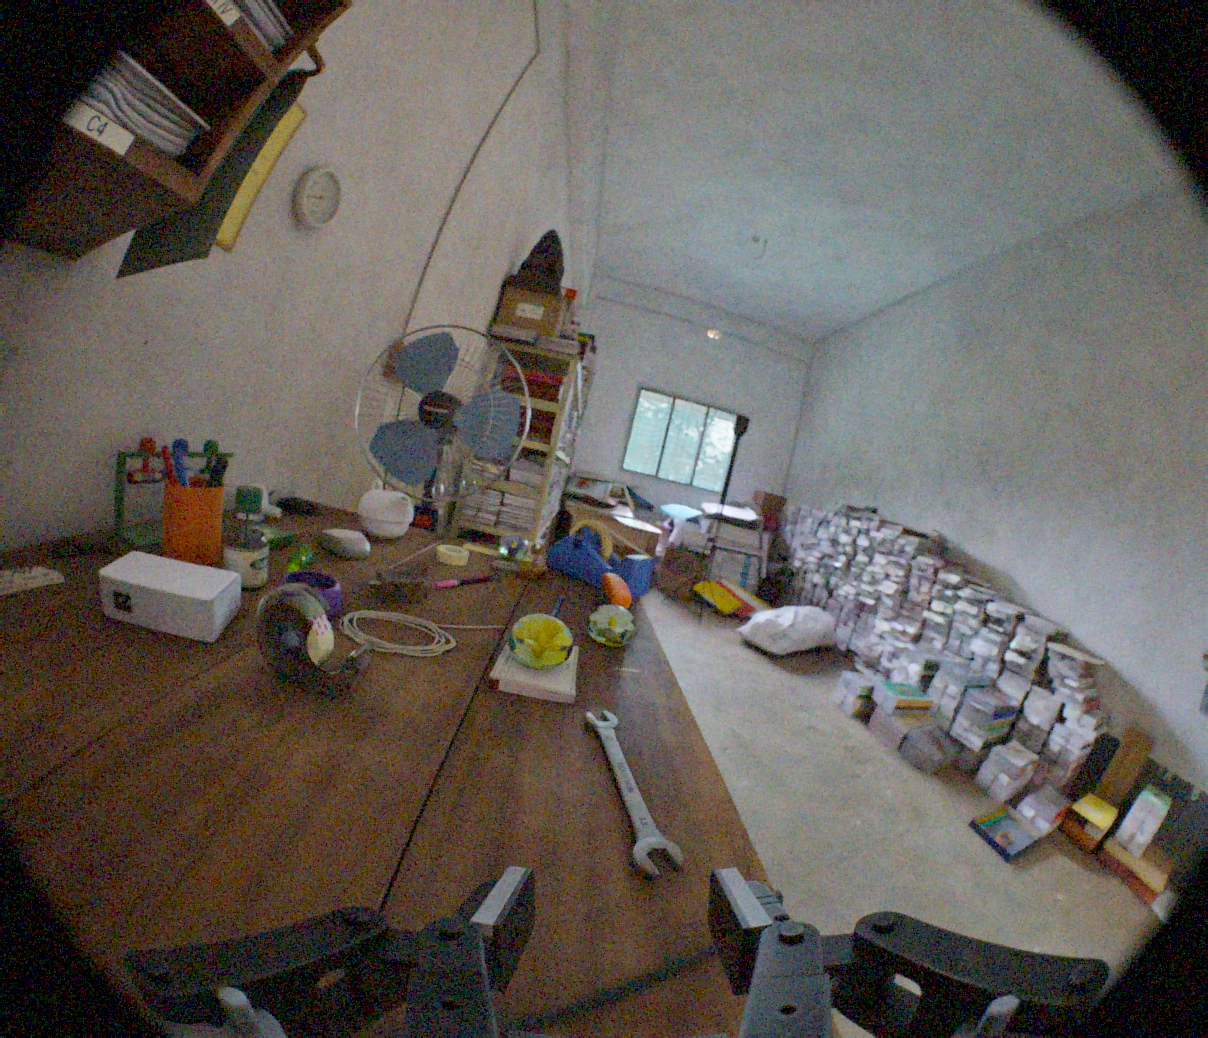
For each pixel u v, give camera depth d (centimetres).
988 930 41.8
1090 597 119.8
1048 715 112.5
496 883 8.2
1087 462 130.5
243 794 12.7
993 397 213.2
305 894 9.5
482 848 16.4
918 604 237.7
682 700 38.4
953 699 158.9
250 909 7.1
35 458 13.4
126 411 29.0
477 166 109.6
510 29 69.1
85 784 5.2
